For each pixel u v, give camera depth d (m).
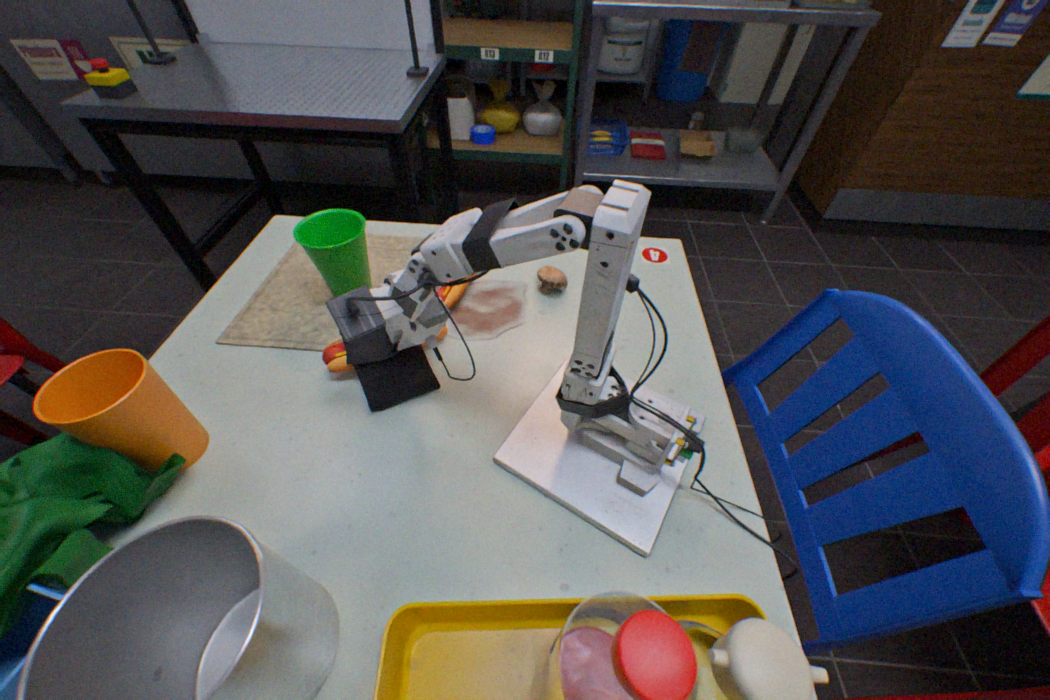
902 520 0.441
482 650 0.319
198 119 1.116
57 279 1.731
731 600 0.305
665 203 2.226
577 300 0.589
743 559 0.368
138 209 2.092
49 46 1.694
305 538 0.373
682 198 2.263
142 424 0.353
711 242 1.994
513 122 2.001
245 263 0.630
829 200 1.947
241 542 0.280
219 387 0.479
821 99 1.671
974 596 0.367
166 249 1.879
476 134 1.936
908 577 0.422
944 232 2.009
